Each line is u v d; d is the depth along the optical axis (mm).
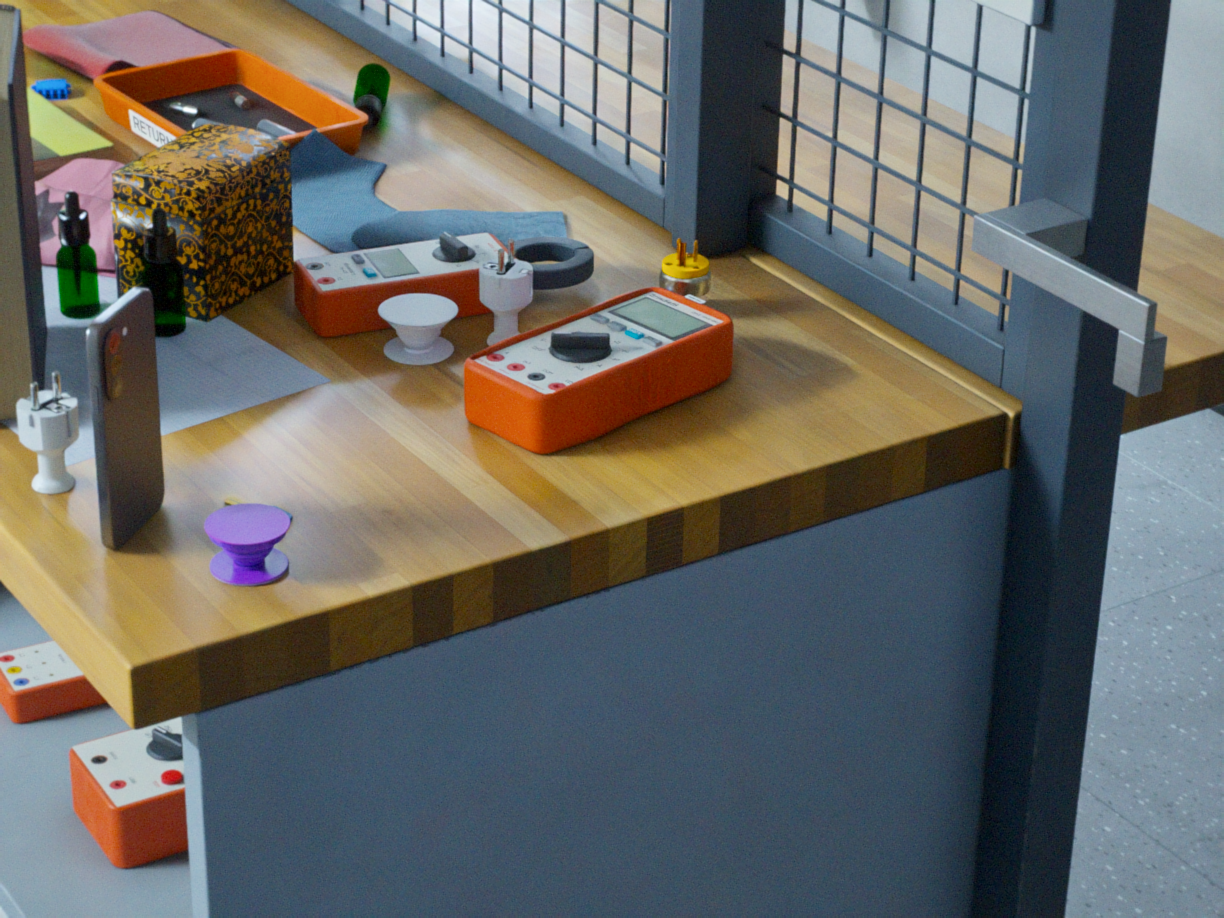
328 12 2575
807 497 1816
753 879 1938
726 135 2080
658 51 2546
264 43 2543
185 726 1634
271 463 1800
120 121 2334
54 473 1755
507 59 2517
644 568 1762
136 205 1982
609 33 2589
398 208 2194
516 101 2338
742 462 1815
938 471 1875
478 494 1768
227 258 1995
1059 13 1772
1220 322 2029
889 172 1987
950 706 1980
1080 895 2993
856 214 2202
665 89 2138
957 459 1880
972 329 1928
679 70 2067
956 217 2200
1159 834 3098
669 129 2120
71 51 2476
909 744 1972
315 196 2205
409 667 1687
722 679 1841
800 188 2086
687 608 1797
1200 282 2094
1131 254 1812
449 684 1710
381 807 1720
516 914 1823
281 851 1690
